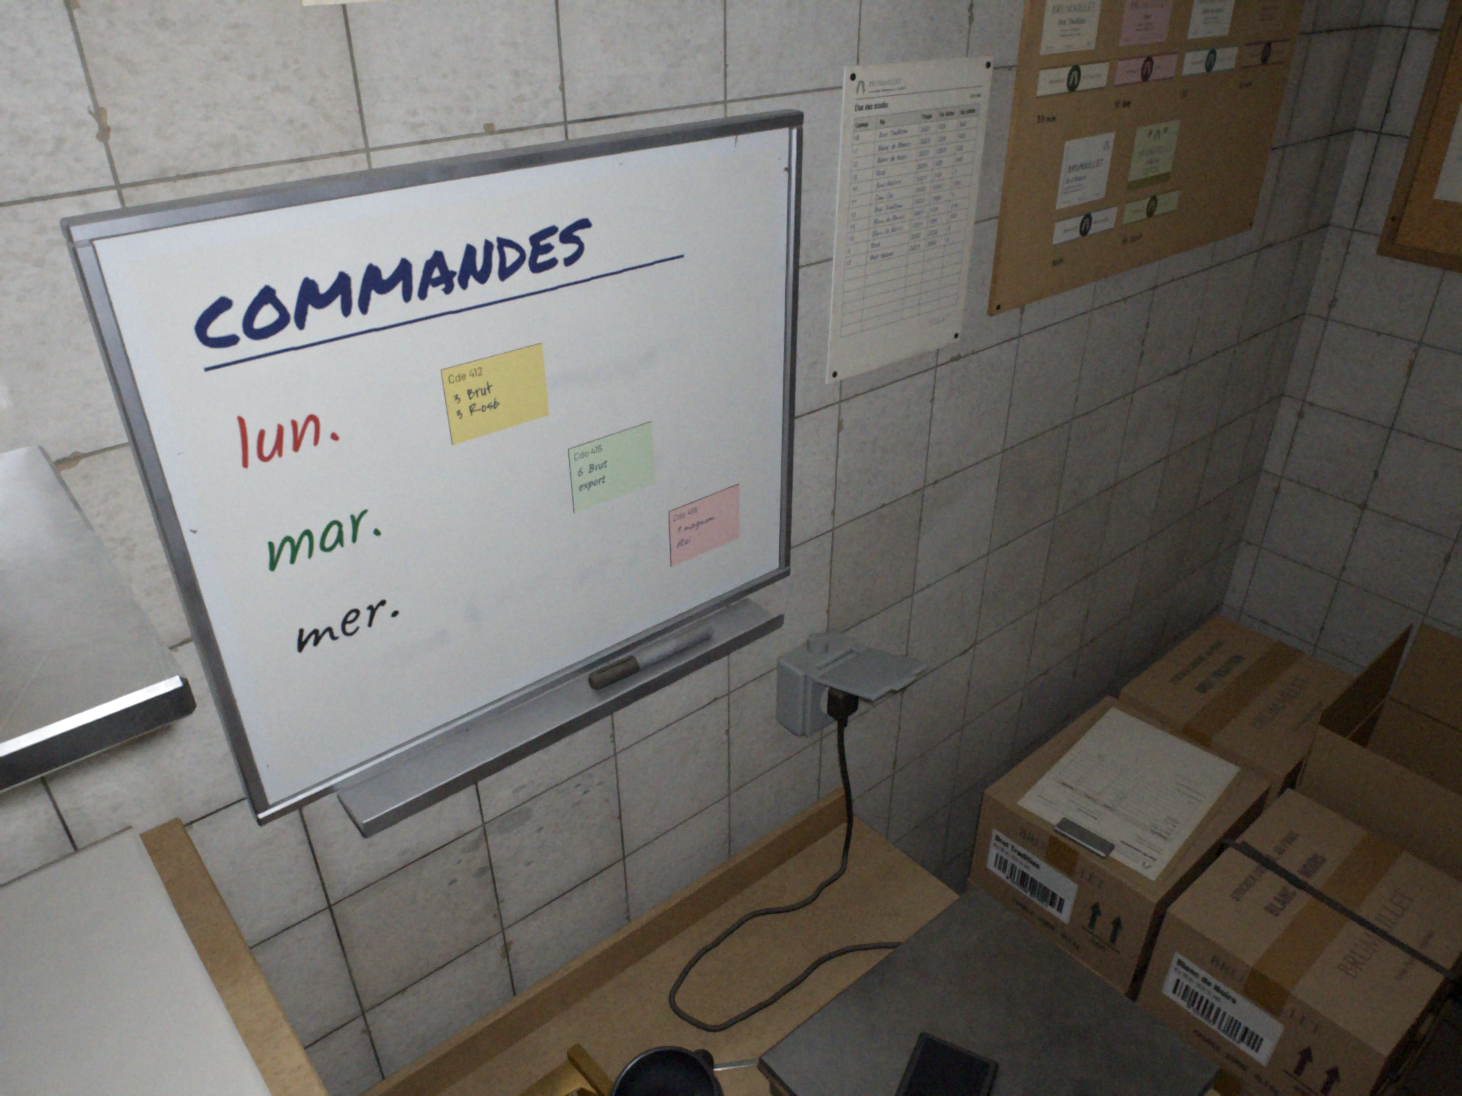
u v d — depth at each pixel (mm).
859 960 1208
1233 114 1368
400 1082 1021
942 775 1600
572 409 853
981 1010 1067
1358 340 1758
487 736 902
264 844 845
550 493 872
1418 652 1671
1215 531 1942
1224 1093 1367
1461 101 1521
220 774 793
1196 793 1522
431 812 950
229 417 676
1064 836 1450
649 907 1234
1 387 598
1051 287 1248
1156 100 1237
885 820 1536
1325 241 1745
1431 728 1678
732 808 1263
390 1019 1023
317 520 745
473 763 873
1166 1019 1387
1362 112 1635
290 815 850
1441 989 1323
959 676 1507
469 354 772
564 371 833
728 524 1028
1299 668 1779
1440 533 1760
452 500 813
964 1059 1005
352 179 662
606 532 931
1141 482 1647
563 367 831
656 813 1169
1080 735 1633
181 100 600
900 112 977
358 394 728
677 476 960
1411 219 1626
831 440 1108
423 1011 1049
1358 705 1603
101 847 726
